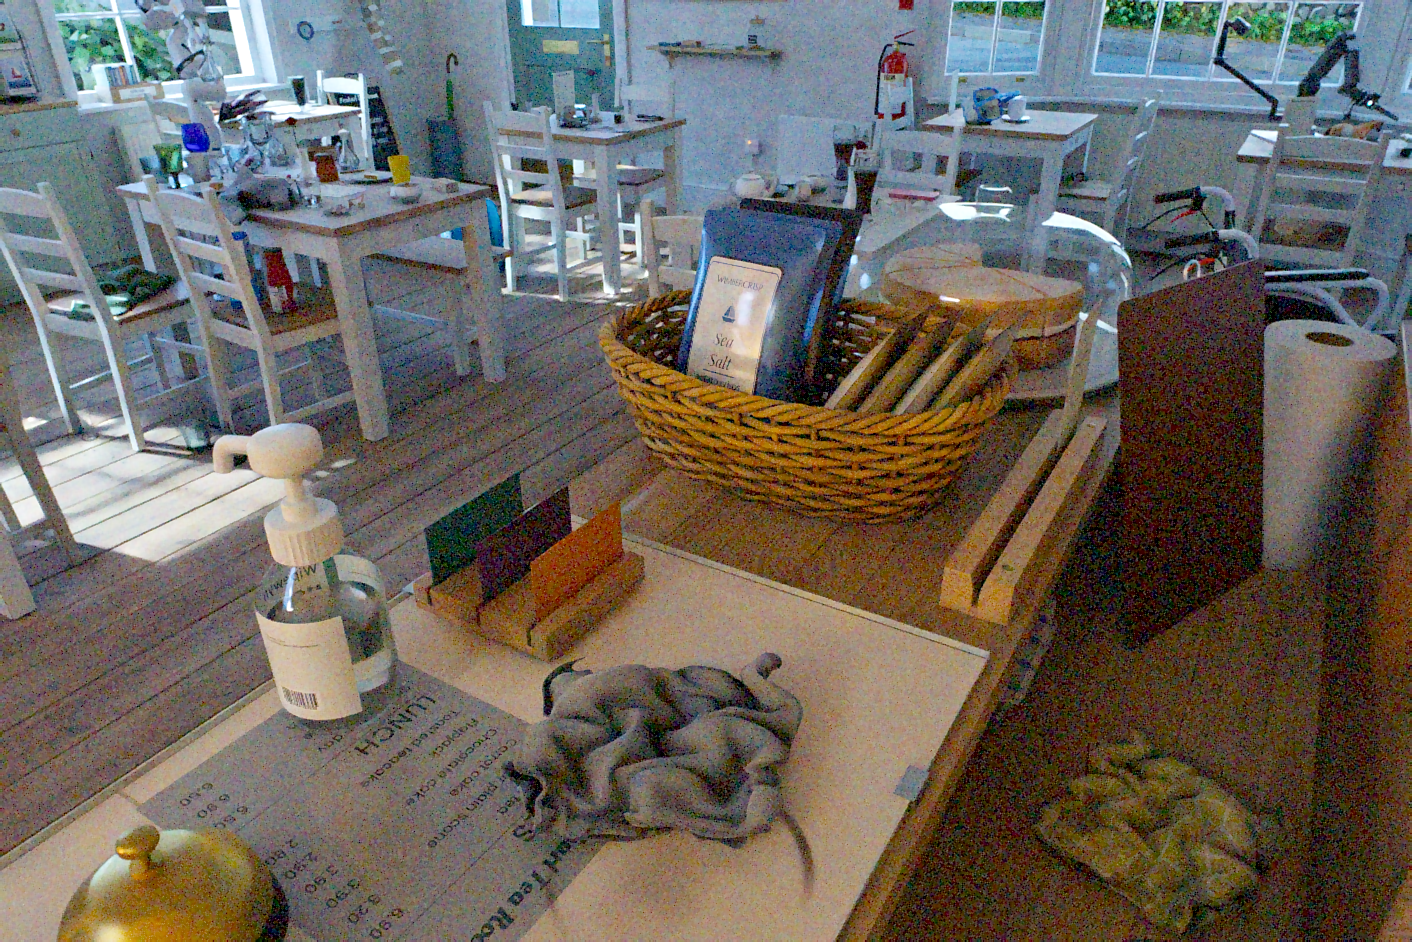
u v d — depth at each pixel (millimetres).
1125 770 722
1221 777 740
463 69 6868
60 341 4253
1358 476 954
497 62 6654
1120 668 854
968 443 678
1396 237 4662
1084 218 5434
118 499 3002
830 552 675
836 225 781
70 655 2329
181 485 3084
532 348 4142
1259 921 630
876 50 5324
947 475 697
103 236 4989
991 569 636
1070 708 809
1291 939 618
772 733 476
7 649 2351
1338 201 4882
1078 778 710
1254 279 893
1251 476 946
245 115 4887
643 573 632
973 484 760
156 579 2612
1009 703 798
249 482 3097
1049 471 746
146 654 2331
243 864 392
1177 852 649
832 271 813
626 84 6198
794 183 3263
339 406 3617
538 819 445
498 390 3742
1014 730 787
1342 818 598
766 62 5680
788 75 5643
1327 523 968
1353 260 4850
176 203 2896
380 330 4353
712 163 6142
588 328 4360
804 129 5650
